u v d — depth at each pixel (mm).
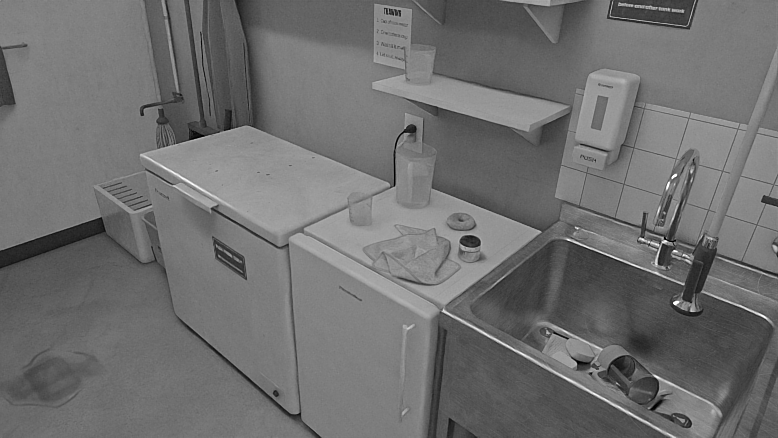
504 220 1733
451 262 1502
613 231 1533
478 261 1515
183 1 2665
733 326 1313
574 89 1484
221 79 2534
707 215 1361
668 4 1260
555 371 1076
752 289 1337
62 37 2711
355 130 2144
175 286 2377
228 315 2092
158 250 2703
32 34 2611
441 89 1611
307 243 1580
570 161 1562
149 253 2932
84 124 2933
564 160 1574
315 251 1546
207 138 2299
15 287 2722
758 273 1315
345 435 1799
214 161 2083
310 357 1775
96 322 2507
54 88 2763
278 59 2318
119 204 2865
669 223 1432
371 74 1980
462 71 1709
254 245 1750
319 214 1735
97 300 2650
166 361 2301
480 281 1342
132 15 2925
